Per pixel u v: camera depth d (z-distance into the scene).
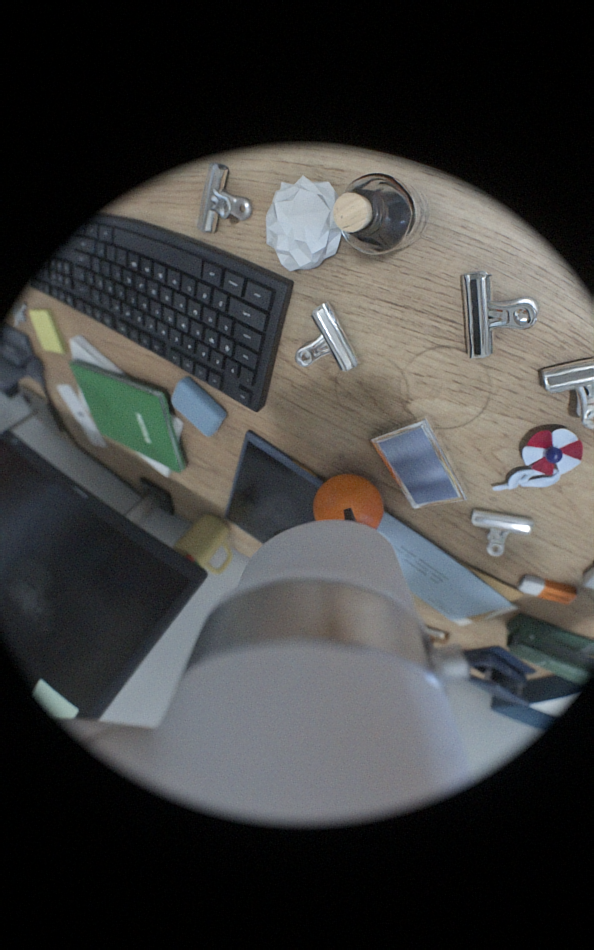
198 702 0.055
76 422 0.631
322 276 0.222
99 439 0.621
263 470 0.407
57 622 0.332
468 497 0.295
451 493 0.289
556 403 0.202
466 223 0.158
